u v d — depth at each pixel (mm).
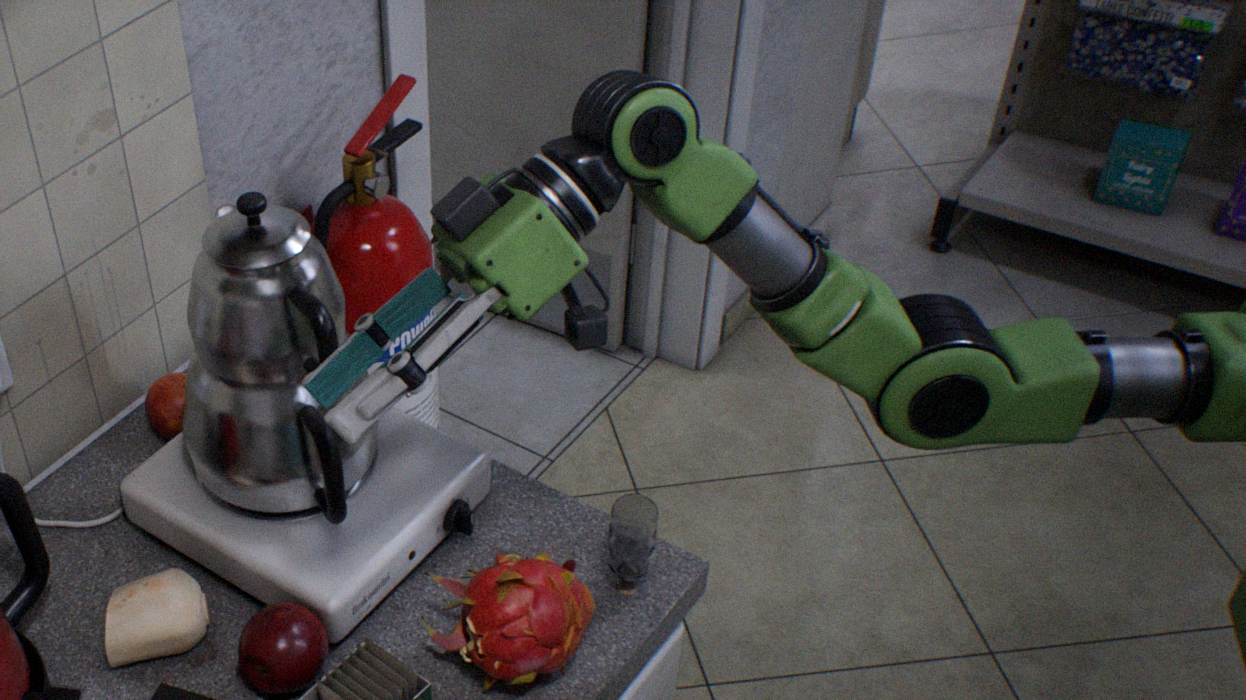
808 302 964
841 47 2716
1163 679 2143
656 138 889
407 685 1111
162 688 1197
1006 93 2961
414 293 973
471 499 1291
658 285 2713
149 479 1314
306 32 1490
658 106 884
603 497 2563
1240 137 2704
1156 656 2175
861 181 3211
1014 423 1008
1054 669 2178
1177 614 2228
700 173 912
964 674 2190
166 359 1512
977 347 976
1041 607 2268
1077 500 2428
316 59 1521
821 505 2487
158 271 1446
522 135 2670
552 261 895
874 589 2335
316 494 1213
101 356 1431
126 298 1425
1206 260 2603
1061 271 2891
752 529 2464
